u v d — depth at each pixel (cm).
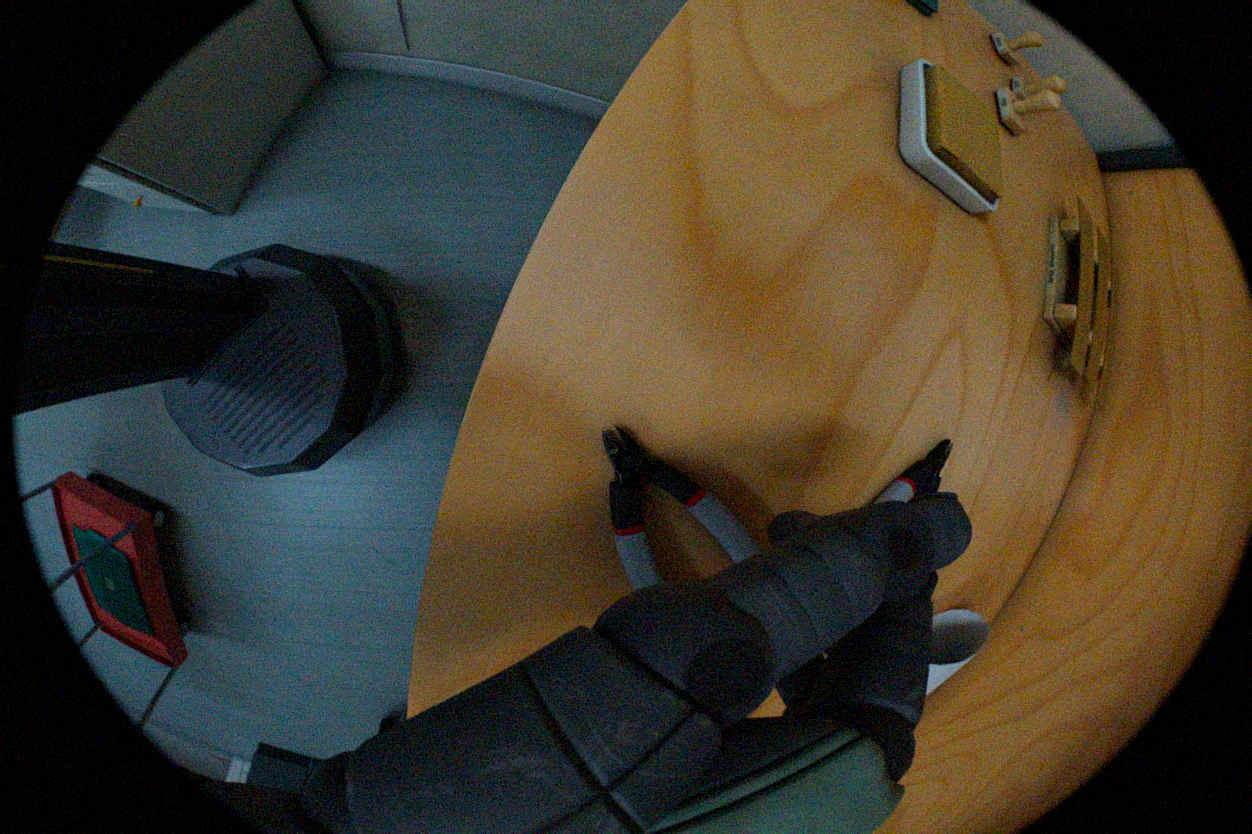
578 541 19.1
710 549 21.4
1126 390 33.1
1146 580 23.2
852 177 18.9
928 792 30.7
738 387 19.6
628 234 16.5
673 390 18.7
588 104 83.9
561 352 16.9
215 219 66.7
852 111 18.0
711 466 20.1
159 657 61.0
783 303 19.3
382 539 101.3
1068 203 28.1
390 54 61.5
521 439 17.3
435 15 47.0
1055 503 38.2
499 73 72.5
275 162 68.5
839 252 19.7
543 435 17.5
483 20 50.3
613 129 15.1
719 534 19.4
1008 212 24.0
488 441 16.9
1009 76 22.2
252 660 92.4
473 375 100.0
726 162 16.9
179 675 79.8
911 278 21.6
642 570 18.6
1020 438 30.0
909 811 30.2
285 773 84.9
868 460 23.4
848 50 16.9
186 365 50.1
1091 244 25.0
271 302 60.0
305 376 65.6
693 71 15.1
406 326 92.3
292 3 28.5
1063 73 22.4
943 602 32.4
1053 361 30.1
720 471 20.4
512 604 18.8
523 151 89.2
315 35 45.9
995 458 28.9
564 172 93.8
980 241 23.2
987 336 25.1
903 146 18.7
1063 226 25.2
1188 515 20.6
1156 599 20.6
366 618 103.9
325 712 104.8
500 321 16.0
